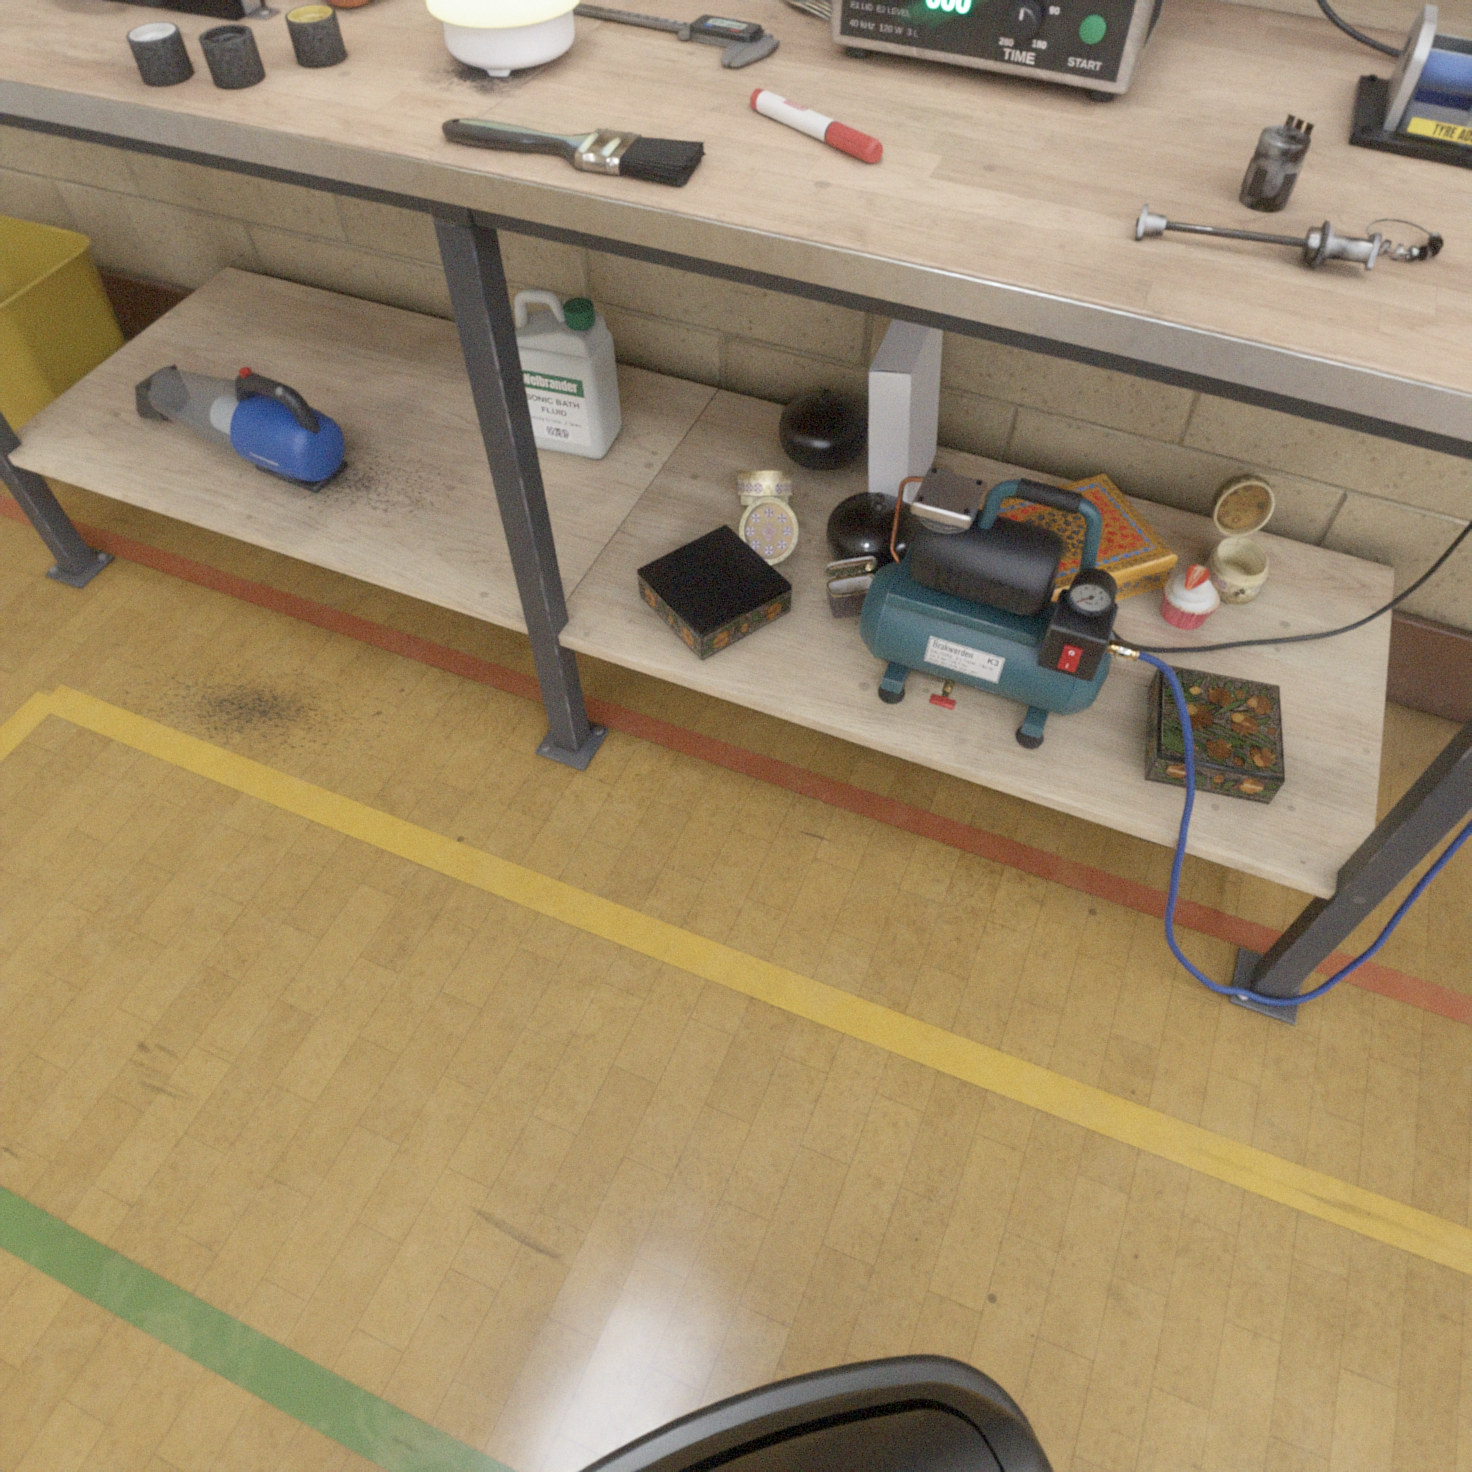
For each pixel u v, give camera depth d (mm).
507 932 1390
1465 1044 1297
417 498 1518
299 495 1523
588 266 1628
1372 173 838
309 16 949
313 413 1459
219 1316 1120
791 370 1623
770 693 1307
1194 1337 1110
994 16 879
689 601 1329
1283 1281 1141
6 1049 1293
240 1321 1118
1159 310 717
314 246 1810
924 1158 1221
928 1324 1119
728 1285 1142
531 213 846
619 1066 1285
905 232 776
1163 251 763
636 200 805
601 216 823
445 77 938
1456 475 1337
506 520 1213
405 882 1434
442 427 1614
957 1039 1304
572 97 911
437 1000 1335
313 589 1757
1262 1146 1227
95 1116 1245
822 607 1392
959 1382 670
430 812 1499
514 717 1599
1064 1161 1218
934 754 1253
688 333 1646
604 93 916
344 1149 1226
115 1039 1302
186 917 1401
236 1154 1221
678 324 1645
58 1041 1300
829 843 1470
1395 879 1079
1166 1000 1334
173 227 1909
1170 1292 1136
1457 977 1350
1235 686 1249
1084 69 882
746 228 785
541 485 1197
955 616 1176
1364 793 1220
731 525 1484
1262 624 1376
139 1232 1170
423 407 1643
